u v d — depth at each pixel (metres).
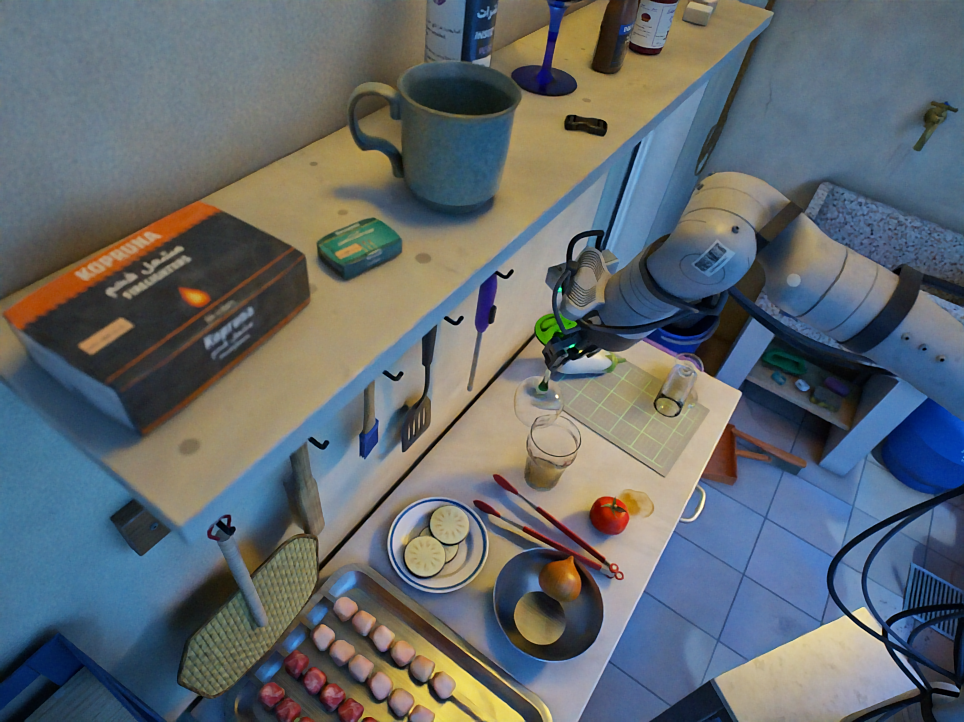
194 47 0.387
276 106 0.465
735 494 2.164
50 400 0.318
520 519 1.093
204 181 0.444
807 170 2.113
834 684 0.956
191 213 0.372
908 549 2.082
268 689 0.846
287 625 0.860
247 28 0.412
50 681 0.580
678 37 0.766
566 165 0.529
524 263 1.127
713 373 2.554
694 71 0.697
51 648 0.531
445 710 0.876
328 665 0.901
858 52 1.841
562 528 1.069
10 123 0.323
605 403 1.290
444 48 0.478
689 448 1.235
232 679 0.791
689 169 2.088
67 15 0.320
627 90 0.645
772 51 1.969
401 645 0.901
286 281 0.351
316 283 0.397
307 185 0.471
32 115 0.330
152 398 0.300
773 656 0.976
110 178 0.384
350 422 0.844
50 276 0.379
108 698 0.562
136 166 0.394
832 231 2.139
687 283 0.537
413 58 0.572
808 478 2.241
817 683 0.955
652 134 1.828
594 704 1.667
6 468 0.425
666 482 1.175
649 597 1.882
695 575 1.945
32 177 0.345
